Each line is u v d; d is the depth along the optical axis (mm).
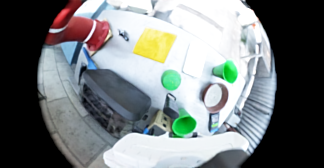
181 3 1016
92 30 260
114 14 343
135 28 335
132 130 216
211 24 987
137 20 329
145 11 1071
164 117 307
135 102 246
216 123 292
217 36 999
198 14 1004
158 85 345
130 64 355
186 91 329
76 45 374
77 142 159
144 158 64
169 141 106
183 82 328
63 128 145
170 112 191
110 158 61
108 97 196
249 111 706
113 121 192
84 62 409
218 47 1026
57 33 71
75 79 438
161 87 343
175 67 327
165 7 1078
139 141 105
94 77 221
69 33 149
